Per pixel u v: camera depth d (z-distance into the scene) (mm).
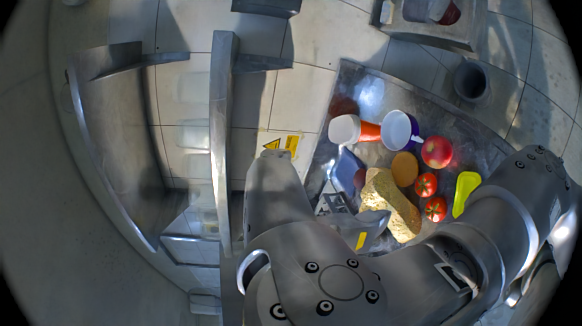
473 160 209
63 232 298
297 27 437
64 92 187
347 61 511
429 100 306
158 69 412
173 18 337
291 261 51
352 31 463
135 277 850
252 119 589
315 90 572
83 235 444
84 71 158
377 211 133
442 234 54
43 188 221
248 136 625
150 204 513
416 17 347
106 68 226
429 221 302
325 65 524
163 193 649
